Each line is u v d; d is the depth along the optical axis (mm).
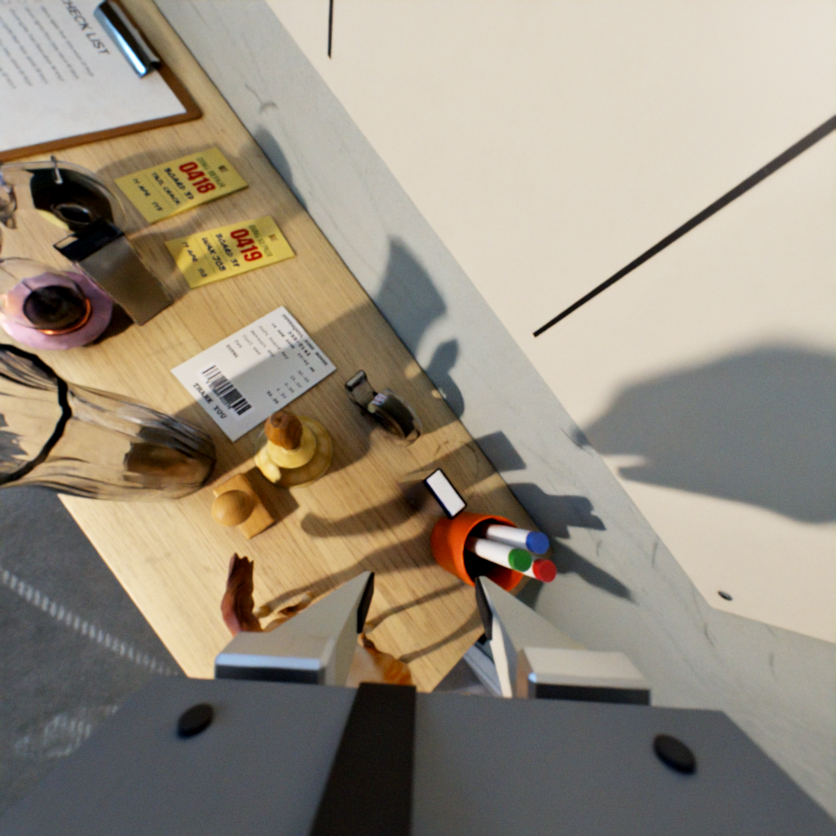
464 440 418
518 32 142
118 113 378
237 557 286
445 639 359
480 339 304
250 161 417
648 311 164
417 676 344
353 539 355
